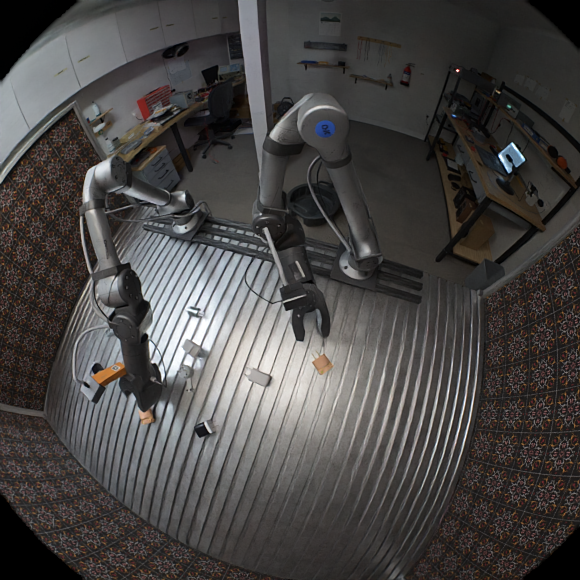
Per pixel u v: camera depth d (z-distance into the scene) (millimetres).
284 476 421
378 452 445
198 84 2052
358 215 418
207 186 2139
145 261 680
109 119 1213
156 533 263
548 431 193
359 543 318
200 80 2033
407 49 1548
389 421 480
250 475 427
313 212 1935
